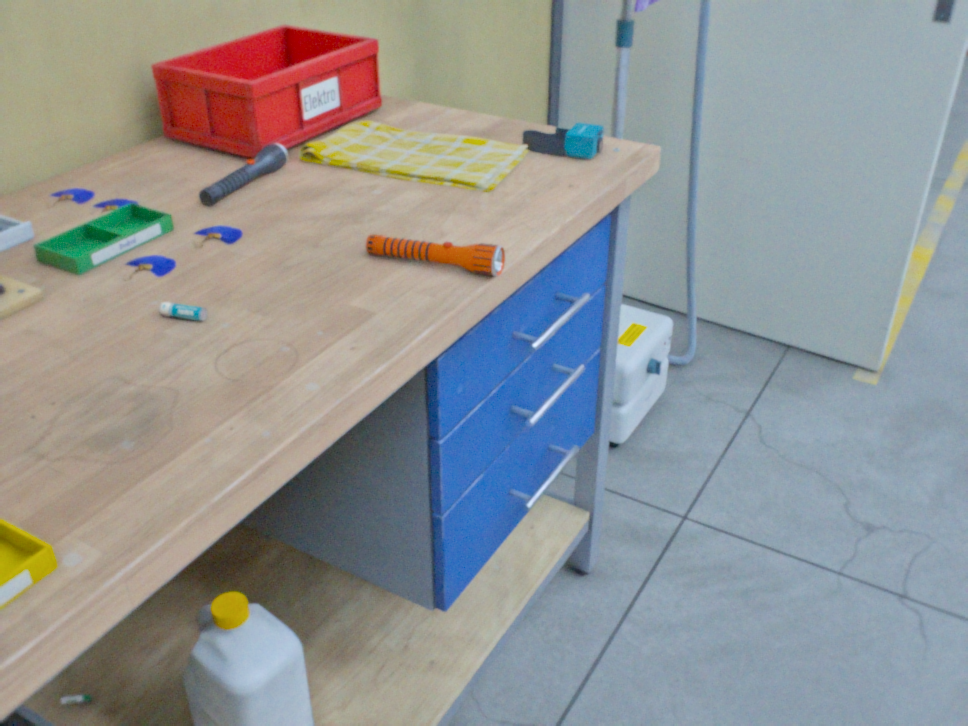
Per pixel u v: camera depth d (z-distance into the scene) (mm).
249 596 1608
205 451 807
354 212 1238
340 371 914
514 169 1370
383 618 1567
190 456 801
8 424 839
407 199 1275
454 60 2187
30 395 878
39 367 919
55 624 646
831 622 1794
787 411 2379
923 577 1894
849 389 2463
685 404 2404
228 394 880
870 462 2205
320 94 1458
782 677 1685
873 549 1961
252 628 1244
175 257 1124
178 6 1465
